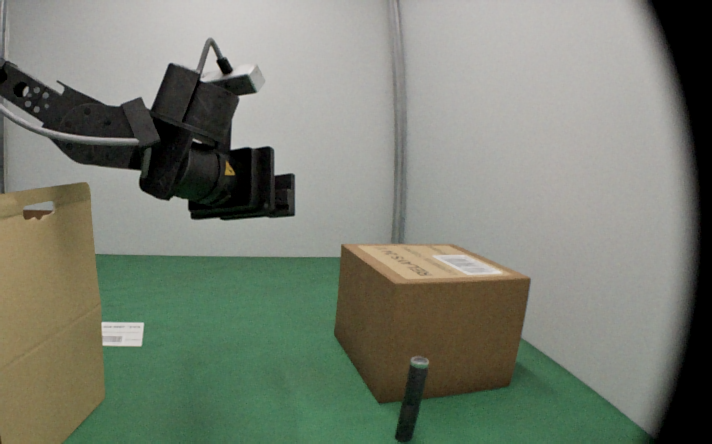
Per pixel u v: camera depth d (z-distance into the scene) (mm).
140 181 483
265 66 1390
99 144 438
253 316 933
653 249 357
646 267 371
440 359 542
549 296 618
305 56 1370
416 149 1262
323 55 1362
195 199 491
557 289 595
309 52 1366
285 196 506
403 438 462
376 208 1409
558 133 586
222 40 1393
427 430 477
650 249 363
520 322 523
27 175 1523
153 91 1440
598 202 487
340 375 653
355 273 704
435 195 1139
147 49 1423
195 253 1496
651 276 358
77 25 1435
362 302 663
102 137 452
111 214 1509
